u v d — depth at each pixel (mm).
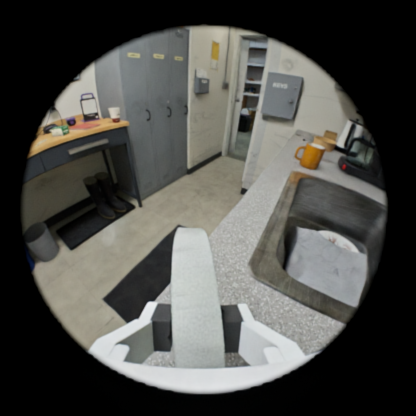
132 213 1715
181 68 1571
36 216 1306
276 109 1359
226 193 2135
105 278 1130
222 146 3107
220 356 56
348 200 527
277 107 1346
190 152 2300
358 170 615
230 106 2647
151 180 1900
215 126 2598
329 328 195
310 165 634
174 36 1291
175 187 2177
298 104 1308
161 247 1387
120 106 1284
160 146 1810
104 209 1588
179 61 1506
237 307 80
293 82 1172
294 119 1392
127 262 1254
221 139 2958
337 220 578
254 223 367
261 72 6169
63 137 906
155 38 1155
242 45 2223
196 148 2388
